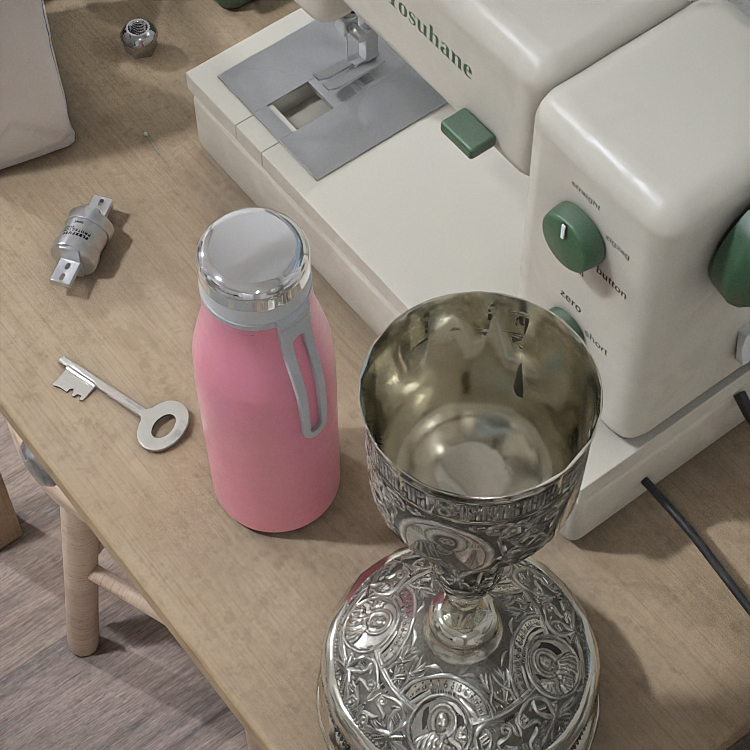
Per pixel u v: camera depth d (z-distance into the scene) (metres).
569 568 1.005
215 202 1.142
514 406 0.791
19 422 1.058
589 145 0.822
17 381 1.073
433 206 1.046
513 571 0.935
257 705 0.964
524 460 0.793
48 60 1.096
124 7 1.230
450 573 0.815
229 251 0.848
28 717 1.747
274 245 0.849
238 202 1.142
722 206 0.811
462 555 0.734
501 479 0.795
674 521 1.020
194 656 0.985
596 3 0.860
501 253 1.028
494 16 0.859
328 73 1.087
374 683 0.902
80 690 1.761
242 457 0.945
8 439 1.911
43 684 1.765
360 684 0.907
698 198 0.803
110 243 1.125
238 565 1.008
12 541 1.847
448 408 0.795
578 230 0.841
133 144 1.167
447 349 0.765
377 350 0.729
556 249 0.864
